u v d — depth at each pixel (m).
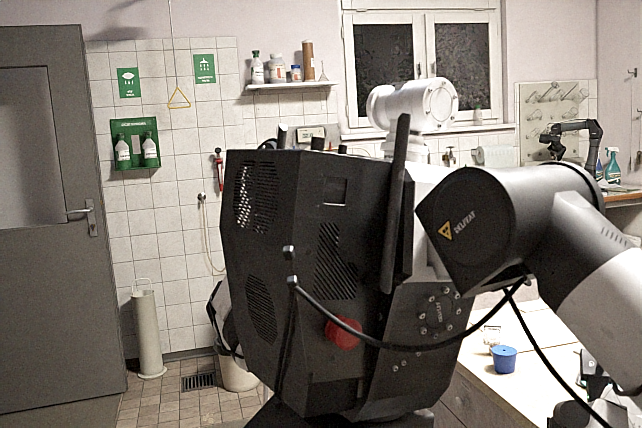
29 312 2.728
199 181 3.201
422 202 0.505
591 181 0.500
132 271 3.170
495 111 3.706
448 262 0.484
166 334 3.271
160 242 3.189
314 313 0.535
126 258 3.151
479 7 3.573
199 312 3.306
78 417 2.690
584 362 0.755
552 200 0.457
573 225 0.441
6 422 2.675
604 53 3.731
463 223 0.458
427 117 0.642
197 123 3.155
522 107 3.681
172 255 3.217
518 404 1.073
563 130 3.408
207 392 2.879
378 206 0.565
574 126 3.359
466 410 1.314
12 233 2.657
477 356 1.303
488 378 1.189
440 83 0.650
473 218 0.448
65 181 2.699
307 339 0.533
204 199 3.218
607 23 3.673
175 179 3.163
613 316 0.403
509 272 0.504
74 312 2.793
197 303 3.295
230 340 0.843
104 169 3.054
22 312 2.718
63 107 2.652
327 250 0.536
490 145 3.571
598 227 0.439
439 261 0.559
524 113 3.691
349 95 3.423
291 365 0.567
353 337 0.532
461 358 1.299
